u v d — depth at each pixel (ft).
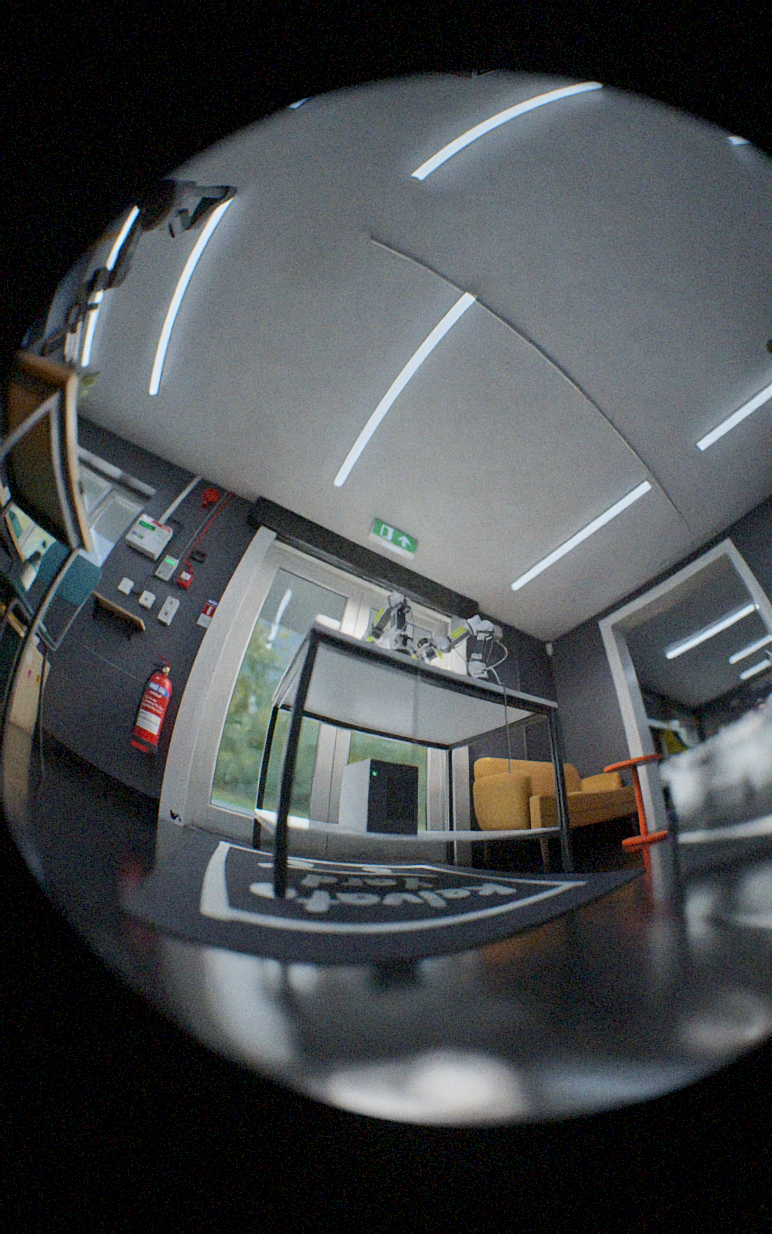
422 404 5.764
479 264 3.582
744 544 7.675
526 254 3.408
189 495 5.715
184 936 0.396
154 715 3.188
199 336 3.426
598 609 11.410
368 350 4.741
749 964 0.308
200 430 5.171
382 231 2.853
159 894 0.606
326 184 1.671
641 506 7.880
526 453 6.755
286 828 2.034
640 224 2.527
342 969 0.760
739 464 6.565
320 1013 0.339
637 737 8.407
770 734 0.994
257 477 6.545
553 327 4.558
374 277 3.594
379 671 4.094
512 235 3.101
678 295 3.609
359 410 5.709
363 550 8.558
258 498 6.878
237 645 5.552
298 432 5.864
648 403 5.655
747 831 0.936
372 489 7.270
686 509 7.895
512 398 5.748
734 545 7.961
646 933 1.041
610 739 9.128
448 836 3.443
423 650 5.725
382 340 4.623
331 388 5.232
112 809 1.442
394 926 1.526
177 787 3.083
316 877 2.673
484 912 1.992
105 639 3.154
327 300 3.775
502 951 1.177
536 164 1.734
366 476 6.977
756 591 6.947
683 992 0.355
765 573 6.884
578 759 9.694
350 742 6.302
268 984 0.402
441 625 9.982
